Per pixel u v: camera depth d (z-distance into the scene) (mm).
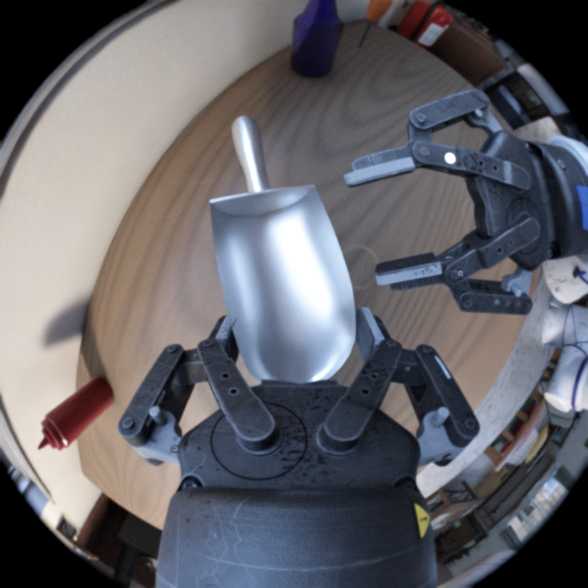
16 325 104
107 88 76
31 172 58
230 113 236
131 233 253
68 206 142
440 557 1141
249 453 60
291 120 243
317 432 67
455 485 1421
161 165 241
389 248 274
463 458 487
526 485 1103
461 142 252
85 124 90
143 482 320
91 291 269
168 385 87
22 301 112
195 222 257
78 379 278
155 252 259
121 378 281
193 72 157
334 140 250
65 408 168
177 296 269
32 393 141
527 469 859
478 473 1445
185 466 53
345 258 273
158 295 267
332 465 57
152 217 252
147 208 250
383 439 63
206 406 293
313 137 248
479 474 1455
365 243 272
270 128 243
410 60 217
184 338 277
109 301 264
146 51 68
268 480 52
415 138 84
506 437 725
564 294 130
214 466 55
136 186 246
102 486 331
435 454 59
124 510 940
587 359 163
